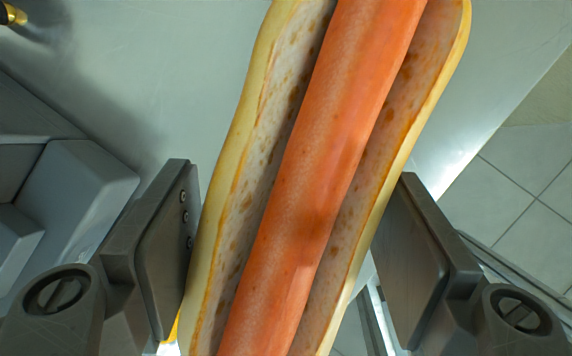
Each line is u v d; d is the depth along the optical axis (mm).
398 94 76
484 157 1059
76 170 235
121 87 277
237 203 80
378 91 67
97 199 237
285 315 76
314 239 74
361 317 737
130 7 268
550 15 234
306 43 74
